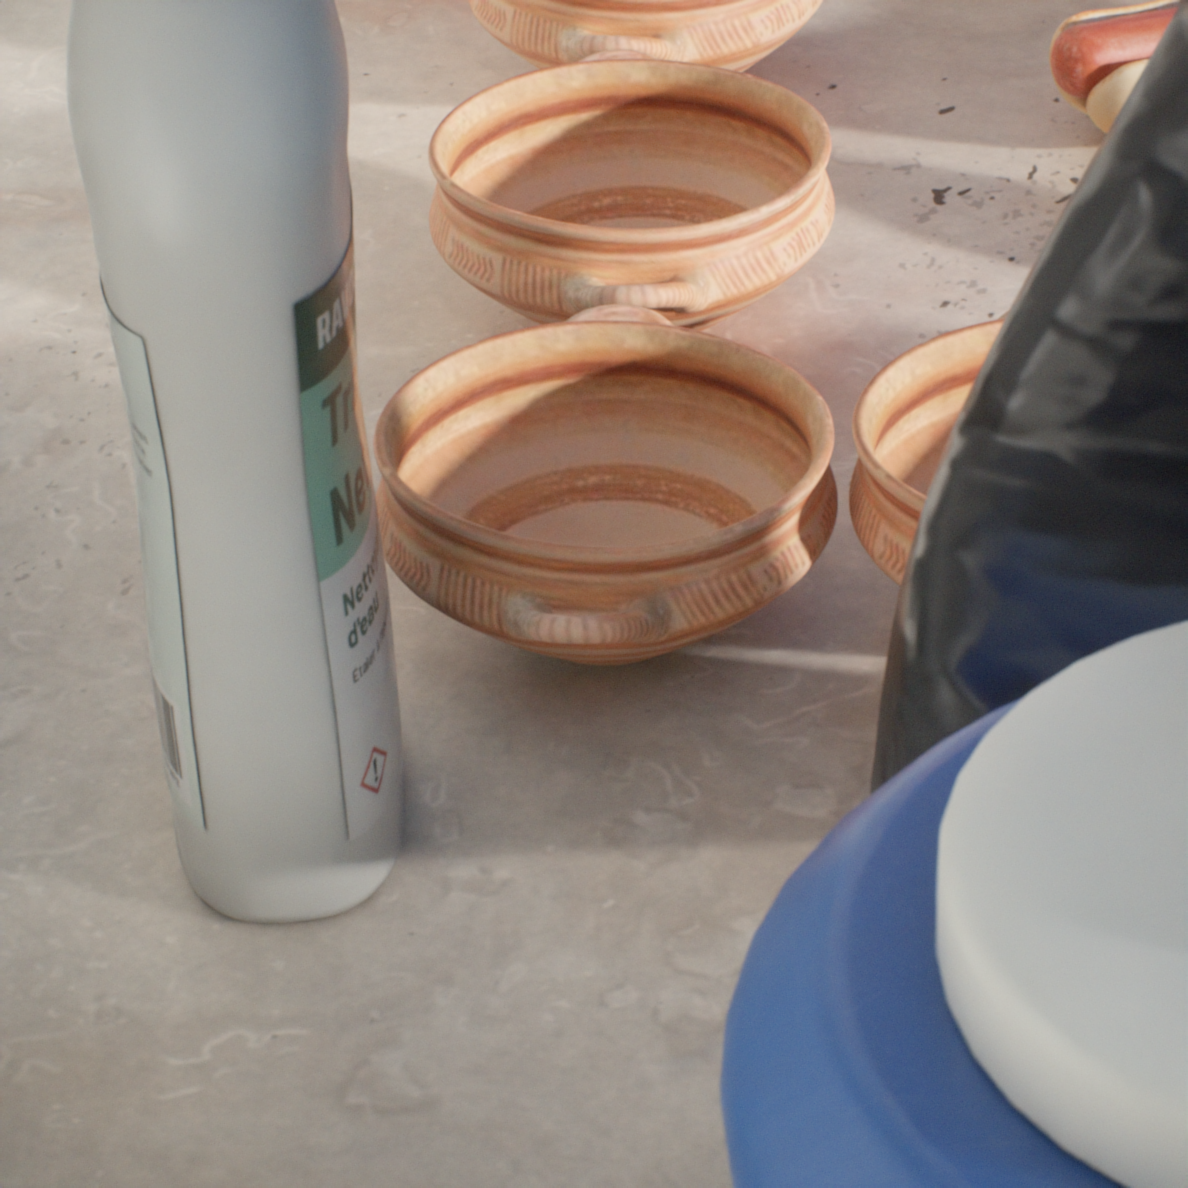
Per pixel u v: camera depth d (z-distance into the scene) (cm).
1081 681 47.6
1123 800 45.1
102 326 94.3
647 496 83.6
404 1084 69.0
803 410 80.2
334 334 66.7
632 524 83.4
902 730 57.8
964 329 82.2
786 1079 45.2
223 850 72.0
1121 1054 41.6
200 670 69.6
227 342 65.3
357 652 70.3
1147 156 54.8
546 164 95.3
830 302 93.7
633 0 98.4
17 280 96.6
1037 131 101.4
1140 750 46.0
